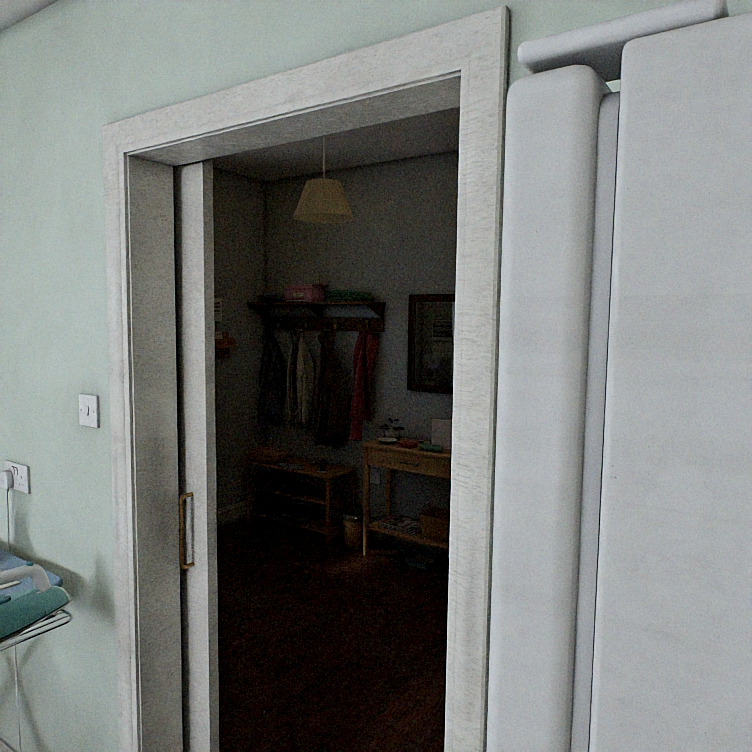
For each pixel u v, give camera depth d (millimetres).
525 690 360
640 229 307
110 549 1648
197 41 1320
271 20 1196
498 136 928
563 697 351
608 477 325
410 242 4155
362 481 4526
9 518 1972
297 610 3354
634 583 321
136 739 1617
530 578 353
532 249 340
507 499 358
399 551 4227
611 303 320
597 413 337
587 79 320
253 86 1207
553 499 342
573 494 340
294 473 4913
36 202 1745
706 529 299
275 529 4637
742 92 279
